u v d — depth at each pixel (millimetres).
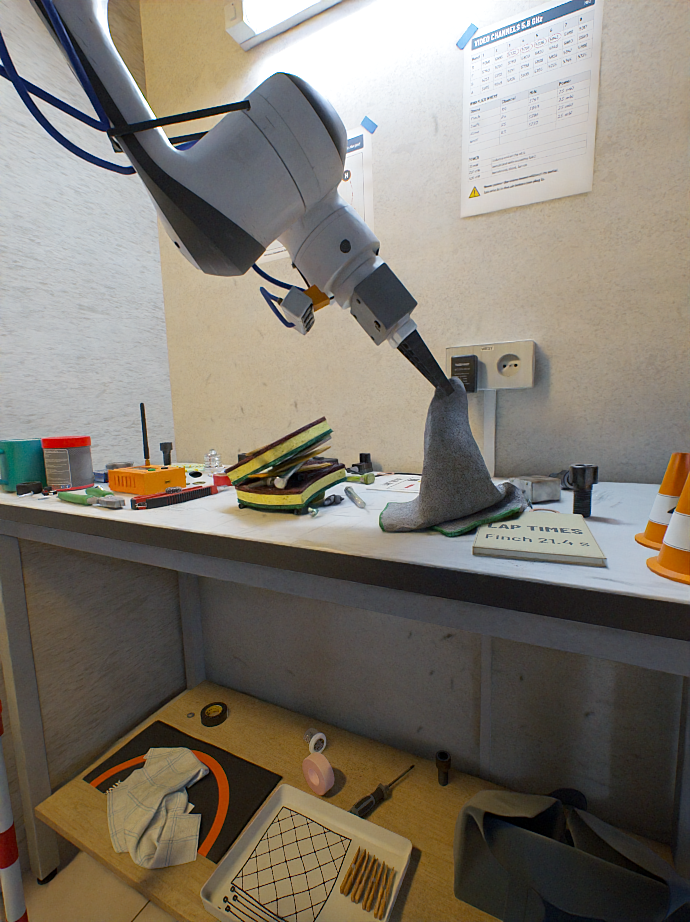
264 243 398
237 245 376
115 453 1048
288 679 1123
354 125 856
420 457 881
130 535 547
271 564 446
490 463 807
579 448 746
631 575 330
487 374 758
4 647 799
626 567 346
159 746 978
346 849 738
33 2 293
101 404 1013
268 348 1019
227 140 347
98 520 574
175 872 712
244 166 349
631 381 700
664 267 662
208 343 1102
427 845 744
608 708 778
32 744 832
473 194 772
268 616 1127
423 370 508
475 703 894
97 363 1001
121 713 1086
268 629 1133
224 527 501
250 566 500
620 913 526
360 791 852
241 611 1170
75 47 304
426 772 892
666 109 638
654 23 631
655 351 680
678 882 512
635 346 691
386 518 488
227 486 735
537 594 328
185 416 1173
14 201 843
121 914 811
